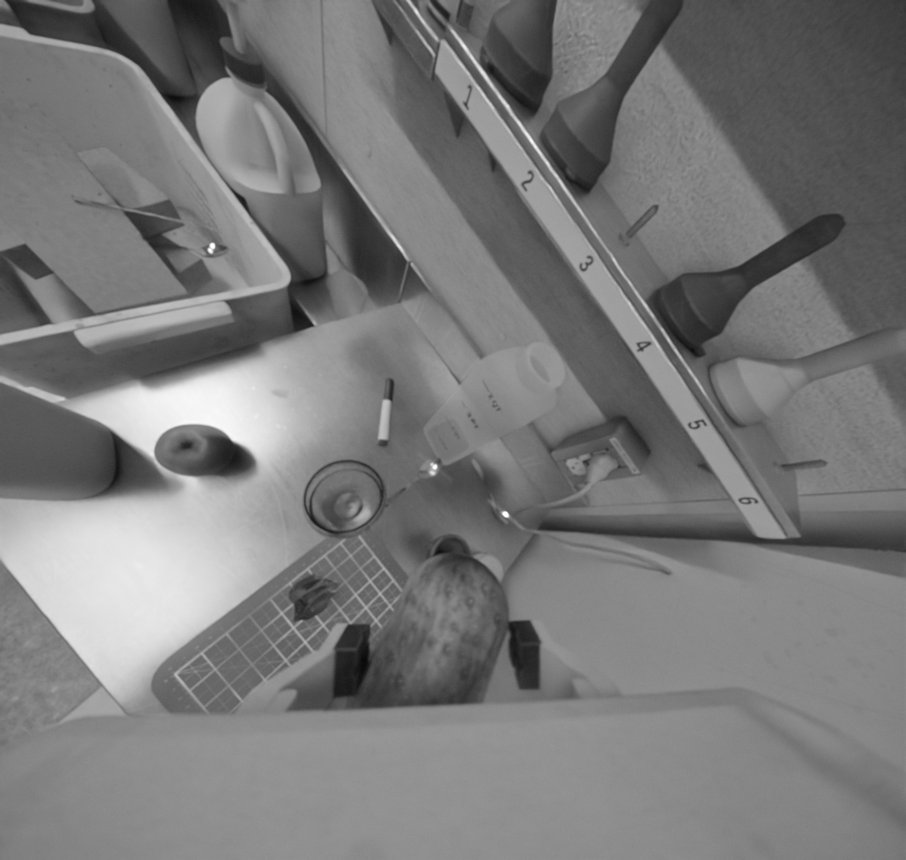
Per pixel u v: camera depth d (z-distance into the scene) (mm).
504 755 51
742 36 158
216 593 293
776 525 215
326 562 348
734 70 166
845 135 153
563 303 327
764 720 58
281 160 363
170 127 382
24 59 317
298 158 402
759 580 264
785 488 225
